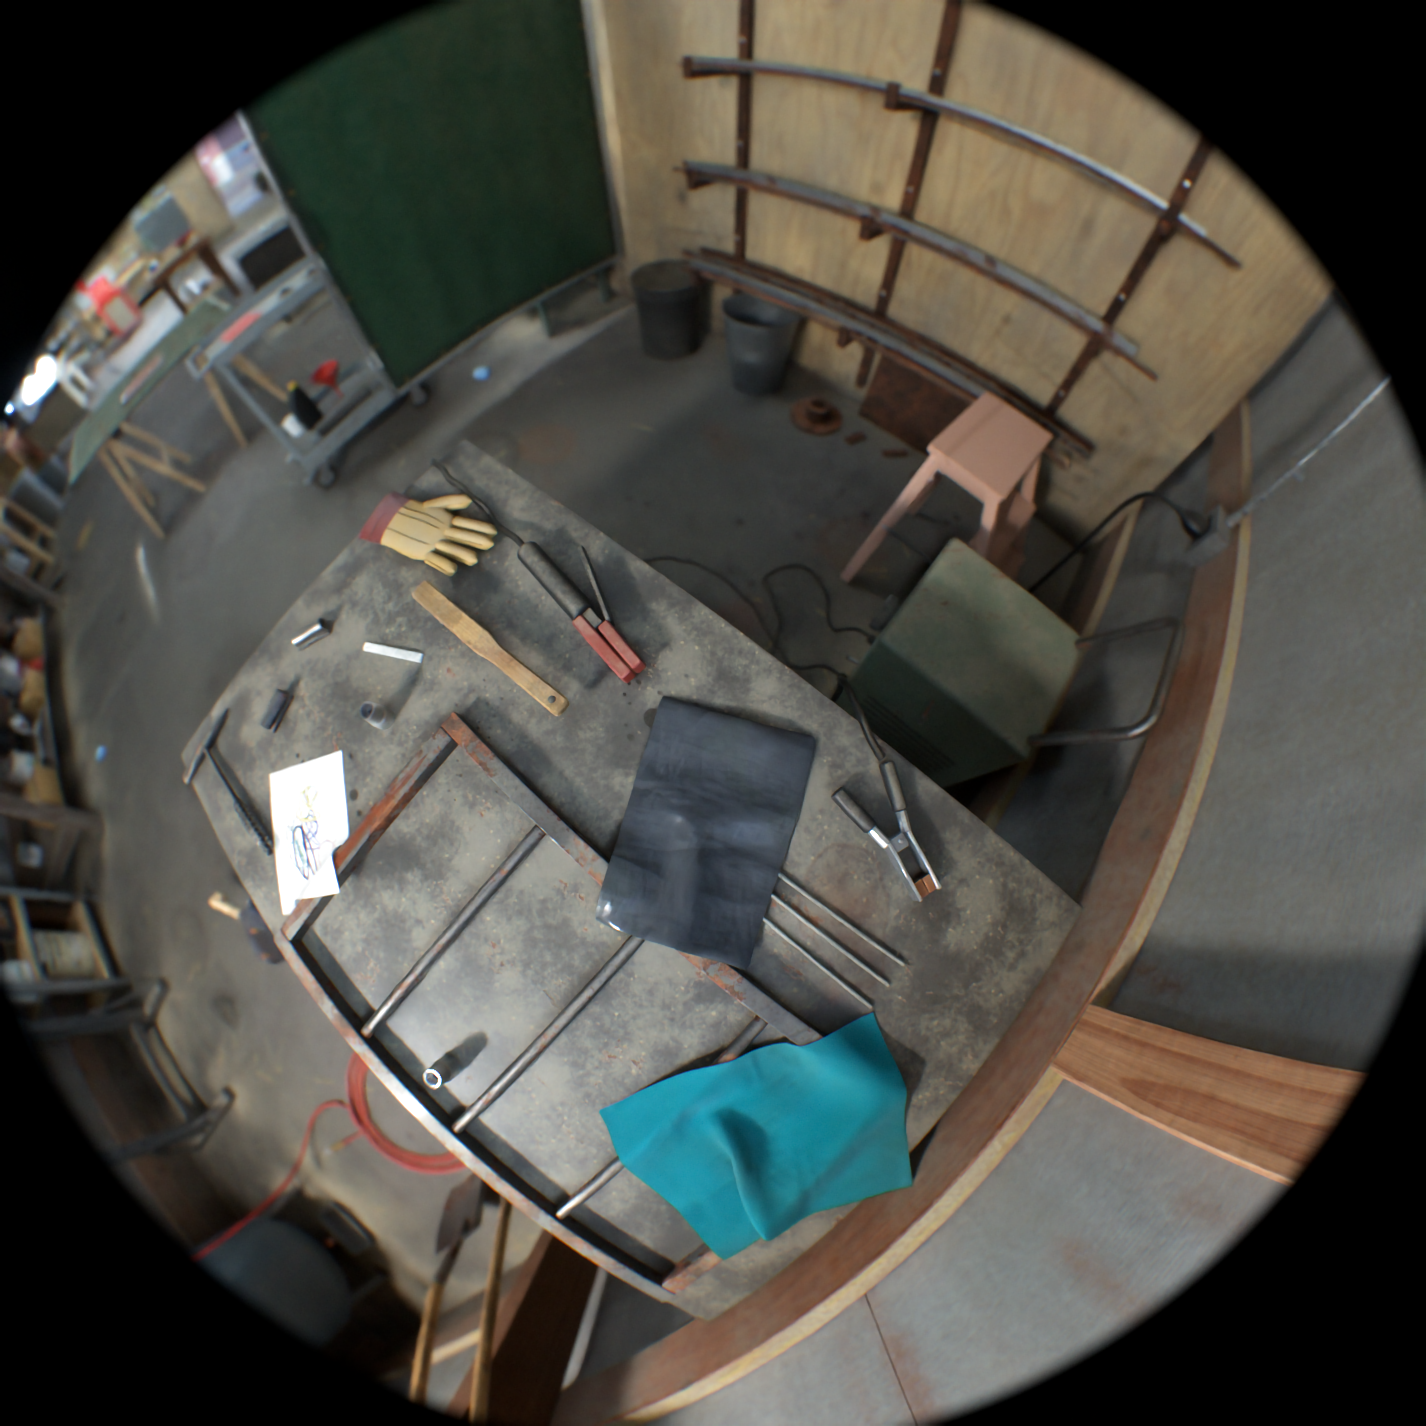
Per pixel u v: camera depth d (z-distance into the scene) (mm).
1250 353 662
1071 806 827
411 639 638
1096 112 451
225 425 2079
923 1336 225
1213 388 826
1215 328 698
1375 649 265
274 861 545
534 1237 996
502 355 2030
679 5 637
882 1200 427
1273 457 609
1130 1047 326
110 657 1614
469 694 613
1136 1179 225
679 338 1853
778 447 1792
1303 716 363
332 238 919
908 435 1772
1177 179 460
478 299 1518
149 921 1244
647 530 1679
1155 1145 237
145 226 2802
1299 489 495
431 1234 970
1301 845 291
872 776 577
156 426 2230
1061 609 1547
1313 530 436
